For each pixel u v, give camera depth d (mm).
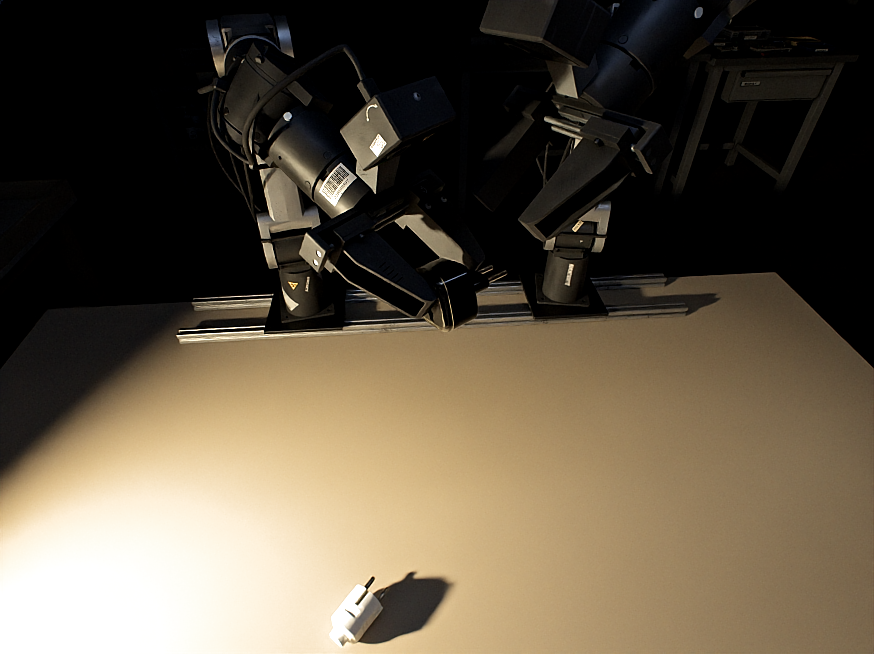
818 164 3151
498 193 415
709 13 362
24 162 3030
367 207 399
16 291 2231
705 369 807
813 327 880
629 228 2588
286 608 545
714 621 532
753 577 565
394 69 4876
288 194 752
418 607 545
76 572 576
